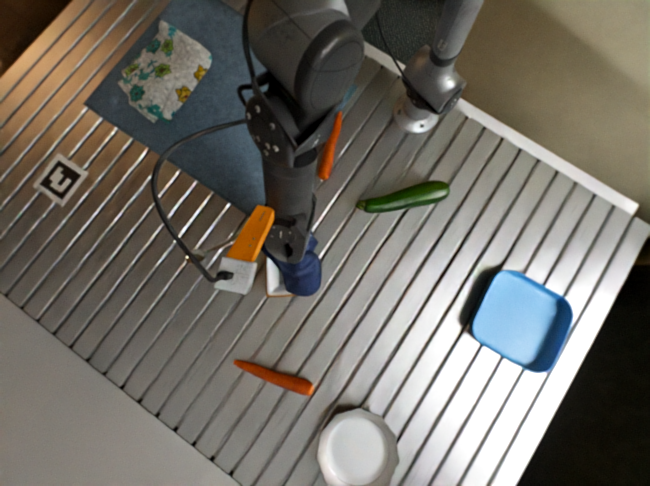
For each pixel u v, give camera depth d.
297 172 0.272
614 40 0.526
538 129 0.774
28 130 0.590
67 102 0.599
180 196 0.566
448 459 0.494
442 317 0.540
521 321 0.524
